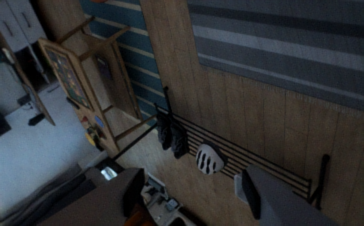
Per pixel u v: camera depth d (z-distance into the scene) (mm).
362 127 1306
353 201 1591
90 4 2364
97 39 2237
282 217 82
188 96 2135
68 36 2312
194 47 1788
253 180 119
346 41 1141
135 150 3625
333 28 1147
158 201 3670
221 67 1712
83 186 1792
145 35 2070
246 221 2611
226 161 1917
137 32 2119
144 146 3330
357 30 1091
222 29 1544
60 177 1872
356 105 1261
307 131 1540
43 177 4210
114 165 4473
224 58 1654
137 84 2579
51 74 3579
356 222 1665
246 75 1610
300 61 1329
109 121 3694
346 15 1088
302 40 1266
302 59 1317
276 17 1290
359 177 1472
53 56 2176
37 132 3926
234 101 1811
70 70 2068
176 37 1854
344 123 1358
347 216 1688
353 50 1141
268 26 1343
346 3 1066
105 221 88
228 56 1624
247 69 1580
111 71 2386
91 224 79
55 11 2941
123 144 3822
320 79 1310
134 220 1490
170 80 2182
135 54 2313
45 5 3033
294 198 97
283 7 1242
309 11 1175
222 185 2544
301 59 1320
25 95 3487
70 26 2892
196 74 1924
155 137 2970
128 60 2448
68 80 2231
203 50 1738
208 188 2775
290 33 1286
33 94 3330
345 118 1340
